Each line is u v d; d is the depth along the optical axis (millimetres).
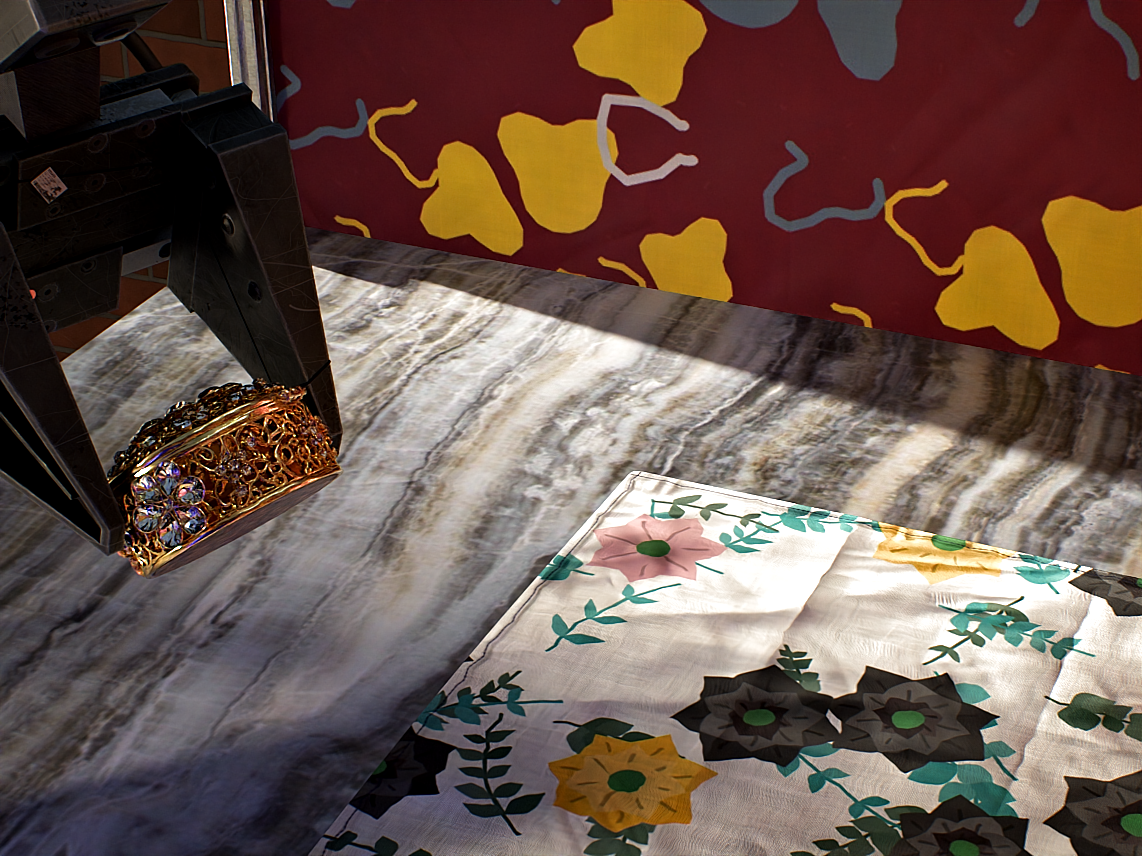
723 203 1306
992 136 1218
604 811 916
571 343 1291
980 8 1187
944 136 1229
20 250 651
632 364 1267
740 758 946
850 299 1301
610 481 1152
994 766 939
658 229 1333
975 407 1217
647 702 982
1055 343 1259
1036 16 1176
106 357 1283
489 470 1164
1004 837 899
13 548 1102
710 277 1333
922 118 1230
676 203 1319
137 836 908
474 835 904
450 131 1362
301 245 657
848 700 981
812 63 1242
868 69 1230
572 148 1332
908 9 1204
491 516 1123
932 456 1171
